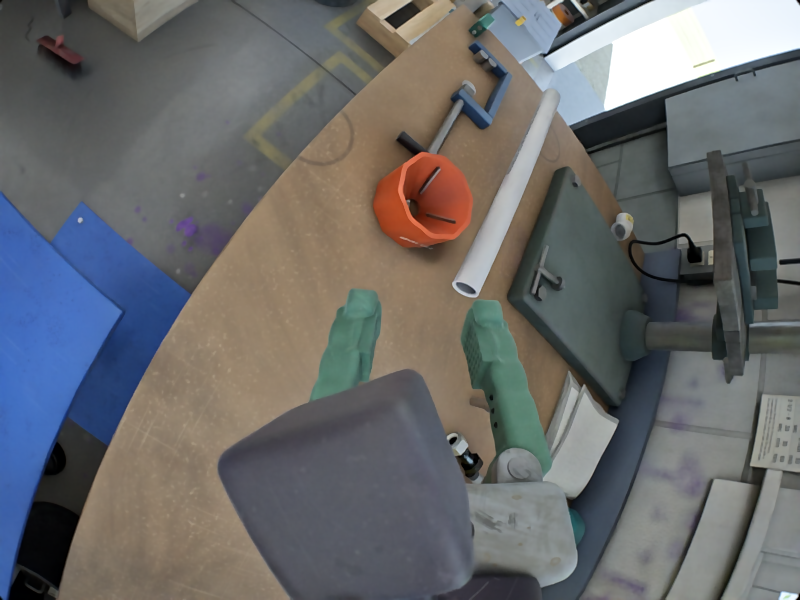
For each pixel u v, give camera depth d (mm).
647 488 419
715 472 342
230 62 1071
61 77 713
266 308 265
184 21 953
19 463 174
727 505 289
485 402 349
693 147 583
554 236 413
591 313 456
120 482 192
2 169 624
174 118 976
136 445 204
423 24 1410
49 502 662
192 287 1024
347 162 305
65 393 213
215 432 238
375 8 1270
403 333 329
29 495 174
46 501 662
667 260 598
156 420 215
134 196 917
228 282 250
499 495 91
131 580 179
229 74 1072
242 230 257
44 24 610
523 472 108
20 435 180
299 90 1221
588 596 369
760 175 464
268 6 1134
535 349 429
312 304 285
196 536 218
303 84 1230
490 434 384
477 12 1637
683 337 424
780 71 390
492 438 386
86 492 759
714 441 370
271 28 1148
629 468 447
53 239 755
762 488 244
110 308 243
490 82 416
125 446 199
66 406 212
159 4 788
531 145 371
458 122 378
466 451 343
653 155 807
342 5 1305
